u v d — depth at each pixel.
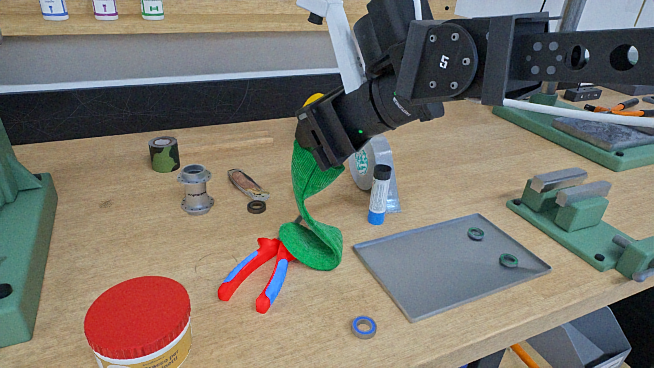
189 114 0.905
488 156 0.885
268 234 0.603
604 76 0.265
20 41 0.744
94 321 0.381
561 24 0.998
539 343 1.265
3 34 0.627
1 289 0.408
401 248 0.590
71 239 0.566
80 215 0.615
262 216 0.641
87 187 0.683
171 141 0.739
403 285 0.525
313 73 1.011
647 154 0.873
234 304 0.484
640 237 0.655
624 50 0.278
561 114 0.270
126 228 0.595
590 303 0.544
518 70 0.308
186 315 0.397
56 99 0.786
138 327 0.378
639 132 0.979
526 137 0.993
